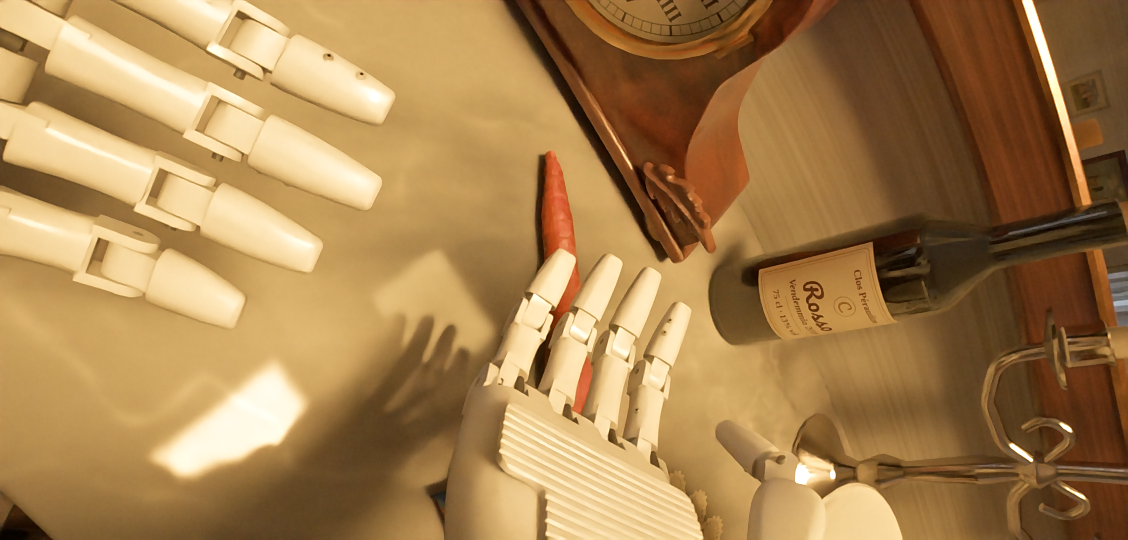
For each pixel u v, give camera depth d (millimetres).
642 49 291
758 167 474
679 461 370
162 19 87
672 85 314
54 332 156
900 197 402
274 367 214
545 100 356
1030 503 454
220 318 107
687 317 233
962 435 471
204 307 105
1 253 81
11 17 72
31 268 155
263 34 101
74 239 87
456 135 303
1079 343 271
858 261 331
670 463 363
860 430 557
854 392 537
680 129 328
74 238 87
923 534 573
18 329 150
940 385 463
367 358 244
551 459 134
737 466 414
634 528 130
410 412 252
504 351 185
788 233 491
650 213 373
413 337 262
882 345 486
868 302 329
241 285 211
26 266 154
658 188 357
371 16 279
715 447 400
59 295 159
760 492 155
